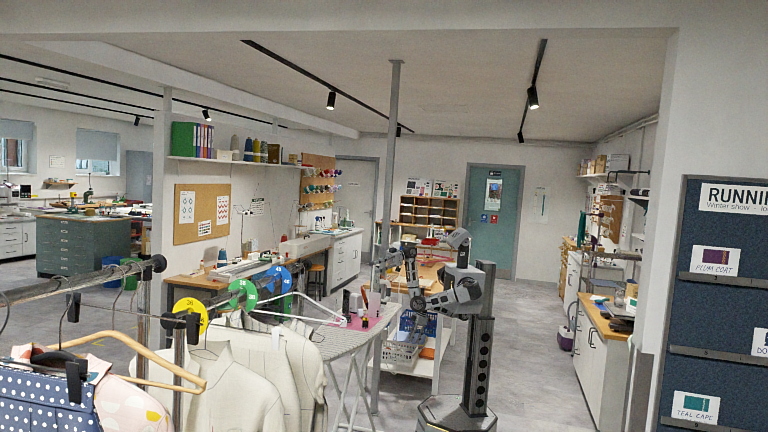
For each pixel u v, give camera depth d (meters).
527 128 6.891
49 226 6.665
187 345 1.272
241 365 1.218
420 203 9.037
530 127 6.746
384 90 4.559
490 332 3.068
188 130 4.115
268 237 6.084
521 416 3.686
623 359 3.254
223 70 4.104
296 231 6.896
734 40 1.461
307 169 6.882
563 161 8.368
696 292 1.524
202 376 1.278
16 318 5.102
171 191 4.244
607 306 3.531
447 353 4.913
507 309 6.775
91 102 7.261
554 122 6.047
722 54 1.471
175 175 4.277
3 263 7.529
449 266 3.068
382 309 3.152
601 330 3.350
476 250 8.935
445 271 3.101
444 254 6.116
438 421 3.008
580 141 8.276
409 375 4.308
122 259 6.551
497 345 5.253
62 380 0.685
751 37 1.449
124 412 0.783
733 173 1.487
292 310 6.048
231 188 5.167
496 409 3.772
